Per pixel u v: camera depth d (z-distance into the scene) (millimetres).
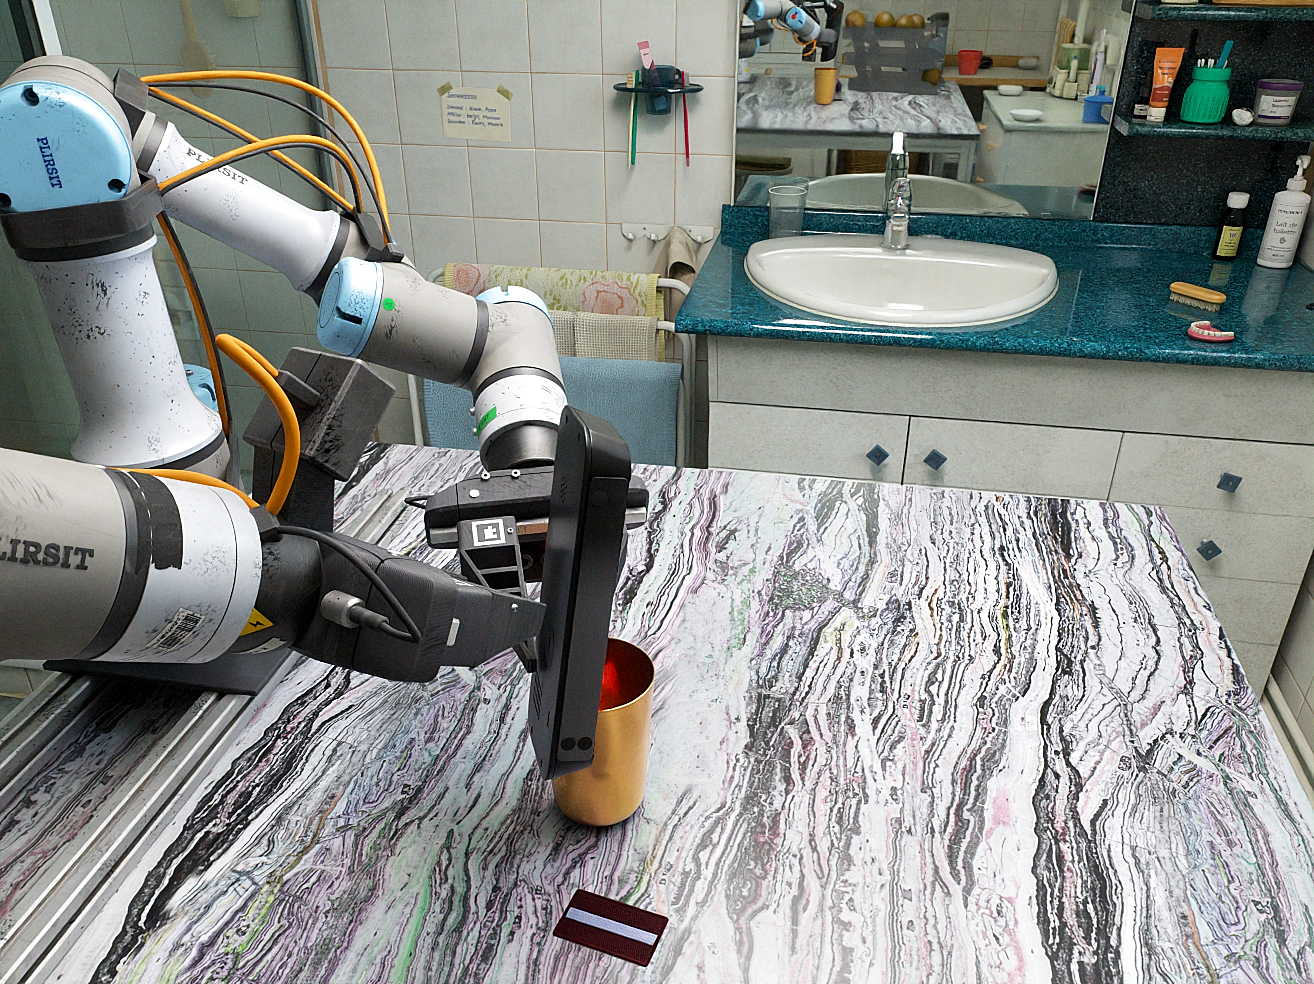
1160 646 887
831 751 775
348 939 632
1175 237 2048
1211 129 1837
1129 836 702
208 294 2539
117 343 612
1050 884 667
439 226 2346
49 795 737
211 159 628
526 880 670
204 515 345
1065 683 844
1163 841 698
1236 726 798
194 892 663
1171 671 858
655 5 2046
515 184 2268
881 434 1807
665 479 1158
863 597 953
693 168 2181
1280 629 1841
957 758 768
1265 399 1636
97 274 591
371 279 657
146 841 689
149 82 683
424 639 374
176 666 807
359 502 1113
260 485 392
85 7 2260
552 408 674
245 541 354
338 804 729
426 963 617
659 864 682
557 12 2086
